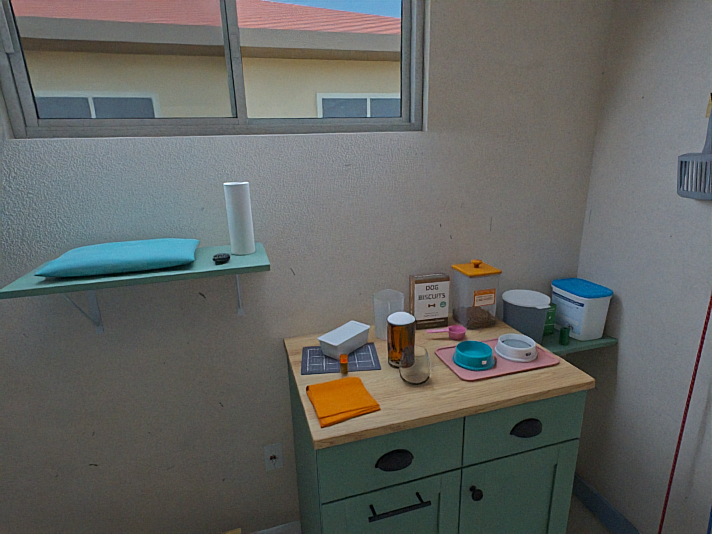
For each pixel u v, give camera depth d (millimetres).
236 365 1432
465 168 1475
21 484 1335
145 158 1184
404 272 1519
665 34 1314
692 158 1202
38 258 1177
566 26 1438
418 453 1060
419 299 1450
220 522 1585
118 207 1199
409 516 1121
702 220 1266
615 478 1680
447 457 1091
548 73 1466
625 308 1550
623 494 1652
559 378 1158
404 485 1076
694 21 1233
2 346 1212
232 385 1447
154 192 1214
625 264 1530
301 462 1371
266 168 1284
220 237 1301
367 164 1371
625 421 1605
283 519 1665
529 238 1634
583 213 1676
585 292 1547
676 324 1375
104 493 1422
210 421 1461
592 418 1759
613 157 1530
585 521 1700
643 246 1455
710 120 1168
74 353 1273
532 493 1237
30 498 1355
